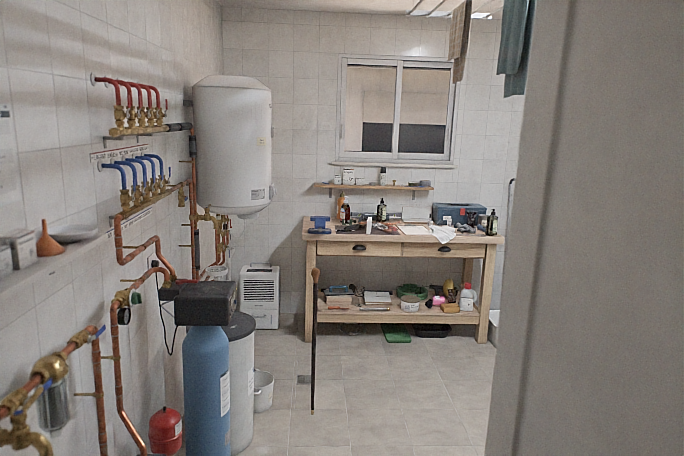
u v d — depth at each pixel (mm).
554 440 729
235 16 3746
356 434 2697
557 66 738
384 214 3942
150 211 2164
